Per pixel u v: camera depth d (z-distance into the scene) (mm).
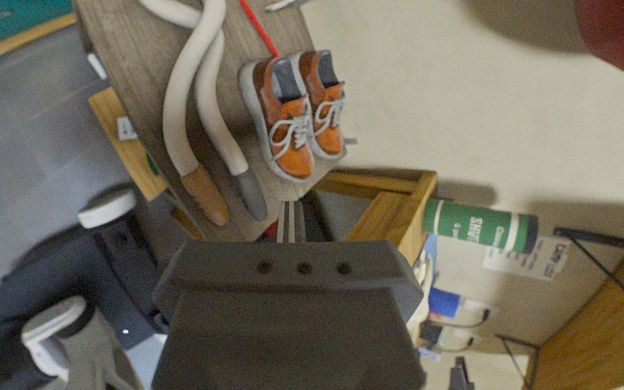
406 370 51
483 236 324
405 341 59
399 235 350
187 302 68
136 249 581
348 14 366
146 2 201
